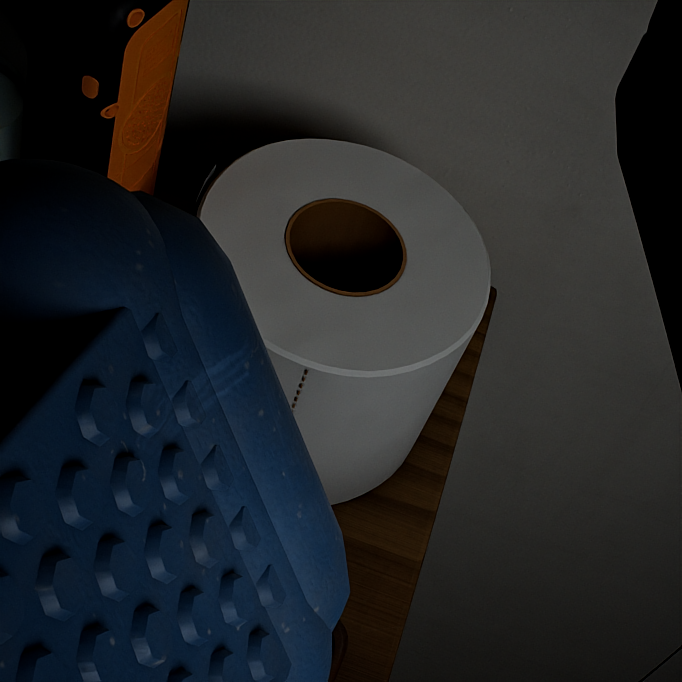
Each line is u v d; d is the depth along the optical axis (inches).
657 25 2.38
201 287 2.76
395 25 19.62
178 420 2.67
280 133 22.08
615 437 25.86
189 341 2.72
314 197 18.17
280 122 21.88
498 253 22.81
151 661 2.35
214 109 22.08
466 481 28.57
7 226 2.53
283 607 2.91
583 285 22.80
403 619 18.87
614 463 26.53
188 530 2.62
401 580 19.22
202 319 2.75
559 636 32.88
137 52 16.20
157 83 17.31
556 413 25.81
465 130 20.85
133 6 15.50
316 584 3.01
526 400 25.76
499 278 23.29
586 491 27.58
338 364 16.52
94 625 2.23
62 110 16.92
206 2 20.30
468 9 18.99
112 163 17.71
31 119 23.01
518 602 32.08
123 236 2.61
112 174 17.93
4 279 2.50
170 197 22.66
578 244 22.07
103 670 2.18
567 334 23.91
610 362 24.16
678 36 2.30
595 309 23.18
